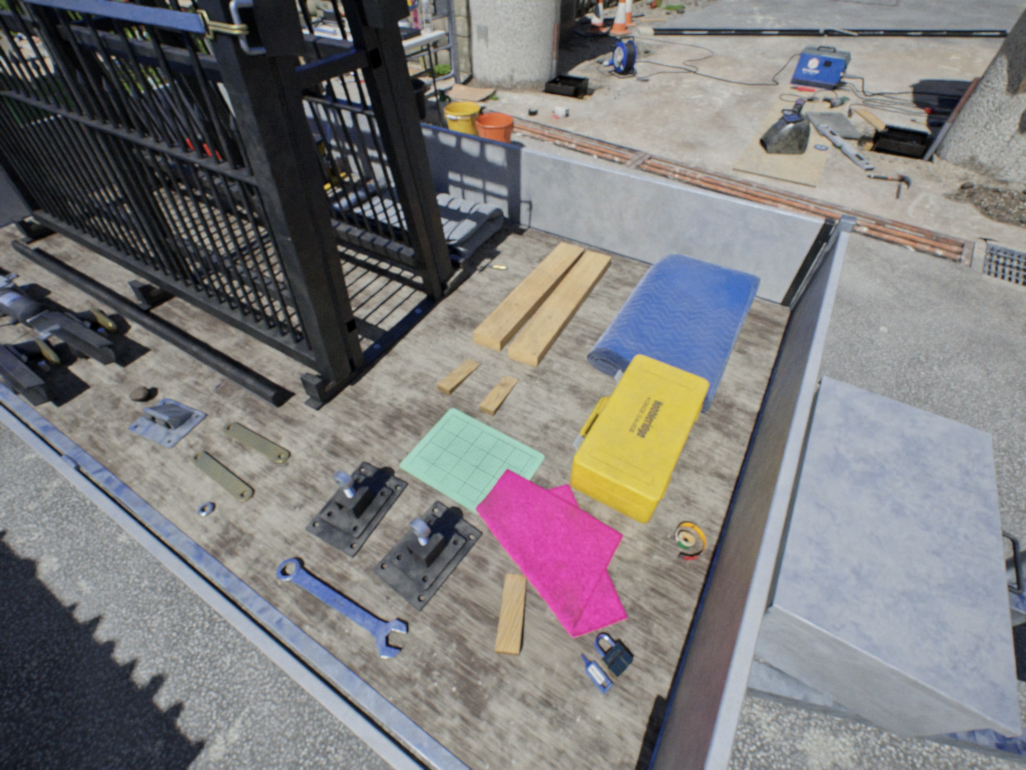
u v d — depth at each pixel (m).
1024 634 1.428
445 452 1.170
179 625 1.454
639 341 1.362
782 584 0.816
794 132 3.649
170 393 1.310
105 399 1.296
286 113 0.877
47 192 1.646
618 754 0.773
